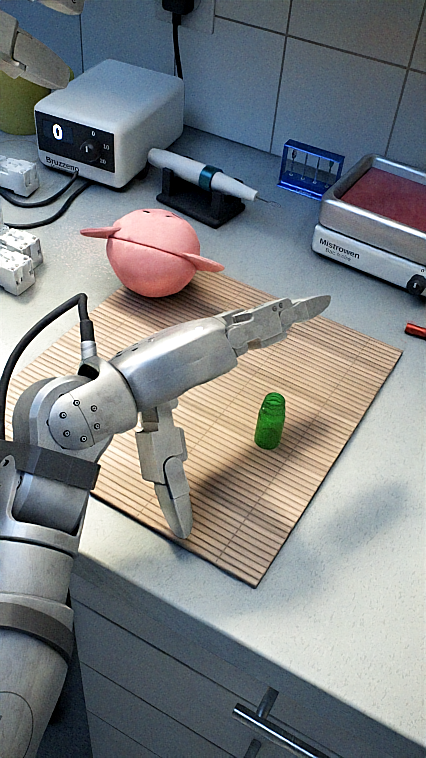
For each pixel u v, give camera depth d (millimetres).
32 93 898
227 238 802
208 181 800
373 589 508
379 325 714
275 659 468
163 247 653
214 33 883
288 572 513
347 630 485
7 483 424
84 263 750
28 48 455
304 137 908
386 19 776
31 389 452
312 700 473
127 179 842
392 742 453
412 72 796
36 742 383
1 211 807
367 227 727
